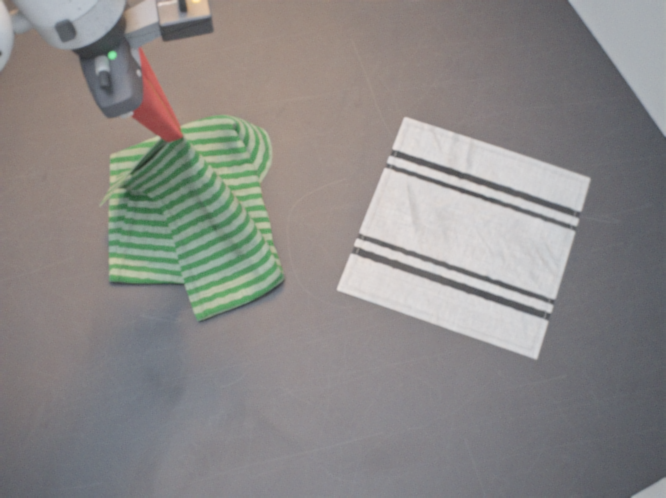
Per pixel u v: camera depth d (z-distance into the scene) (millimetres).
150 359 945
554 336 941
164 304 966
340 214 997
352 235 988
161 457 908
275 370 937
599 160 1012
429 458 900
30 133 1046
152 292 971
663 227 981
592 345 936
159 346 950
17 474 904
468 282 964
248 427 917
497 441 904
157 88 802
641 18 956
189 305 965
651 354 930
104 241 994
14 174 1028
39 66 1080
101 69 687
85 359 947
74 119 1051
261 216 991
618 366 927
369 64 1065
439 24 1083
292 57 1071
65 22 634
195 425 919
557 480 888
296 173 1016
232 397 928
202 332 954
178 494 894
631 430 903
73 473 904
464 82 1053
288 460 904
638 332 939
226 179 1012
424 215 993
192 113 1048
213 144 1016
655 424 904
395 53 1069
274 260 946
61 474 903
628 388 919
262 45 1079
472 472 894
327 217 996
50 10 626
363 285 966
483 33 1077
